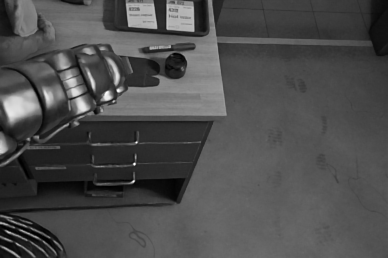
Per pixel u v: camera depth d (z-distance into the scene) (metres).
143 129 1.116
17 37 0.962
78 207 1.731
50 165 1.280
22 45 0.979
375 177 2.077
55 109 0.502
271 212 1.914
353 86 2.312
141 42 1.120
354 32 2.494
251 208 1.908
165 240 1.787
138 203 1.760
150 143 1.198
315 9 2.533
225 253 1.801
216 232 1.835
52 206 1.703
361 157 2.116
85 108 0.543
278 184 1.982
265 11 2.467
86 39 1.098
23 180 1.368
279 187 1.976
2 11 0.917
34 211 1.763
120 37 1.117
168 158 1.306
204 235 1.821
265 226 1.881
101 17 1.137
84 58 0.566
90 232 1.757
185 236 1.807
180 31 1.125
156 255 1.755
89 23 1.122
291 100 2.210
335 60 2.377
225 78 2.211
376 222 1.970
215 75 1.108
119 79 0.651
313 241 1.883
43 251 1.313
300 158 2.062
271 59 2.314
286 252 1.843
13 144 0.459
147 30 1.110
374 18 2.570
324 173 2.045
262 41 2.358
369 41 2.476
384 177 2.084
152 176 1.434
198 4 1.205
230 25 2.379
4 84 0.452
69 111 0.528
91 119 1.020
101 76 0.580
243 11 2.441
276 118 2.146
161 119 1.049
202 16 1.185
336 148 2.118
